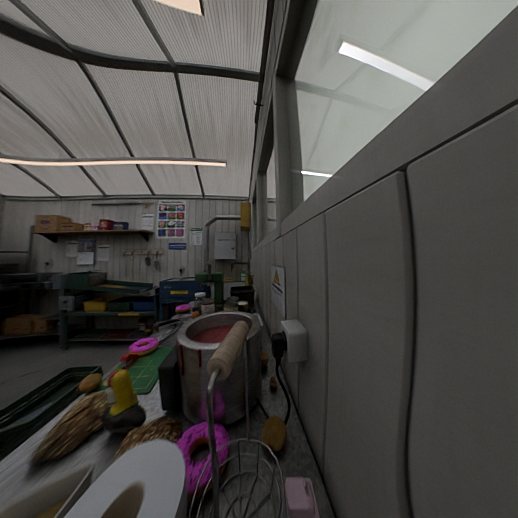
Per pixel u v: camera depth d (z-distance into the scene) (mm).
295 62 480
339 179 188
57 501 178
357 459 134
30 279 1715
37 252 1977
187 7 564
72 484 182
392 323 113
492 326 58
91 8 797
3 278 1597
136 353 486
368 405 129
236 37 928
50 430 233
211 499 175
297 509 158
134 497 130
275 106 524
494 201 57
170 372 306
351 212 163
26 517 173
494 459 58
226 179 2406
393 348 111
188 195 2553
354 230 159
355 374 151
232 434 265
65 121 1372
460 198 70
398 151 108
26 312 1830
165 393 300
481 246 62
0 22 945
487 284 60
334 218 195
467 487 65
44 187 1941
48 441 220
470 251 67
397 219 110
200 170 2213
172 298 1923
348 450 148
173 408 301
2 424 692
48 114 1307
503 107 56
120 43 959
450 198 75
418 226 94
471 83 63
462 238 70
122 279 2245
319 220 235
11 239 1913
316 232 246
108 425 237
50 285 1687
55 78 1132
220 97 1488
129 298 2171
